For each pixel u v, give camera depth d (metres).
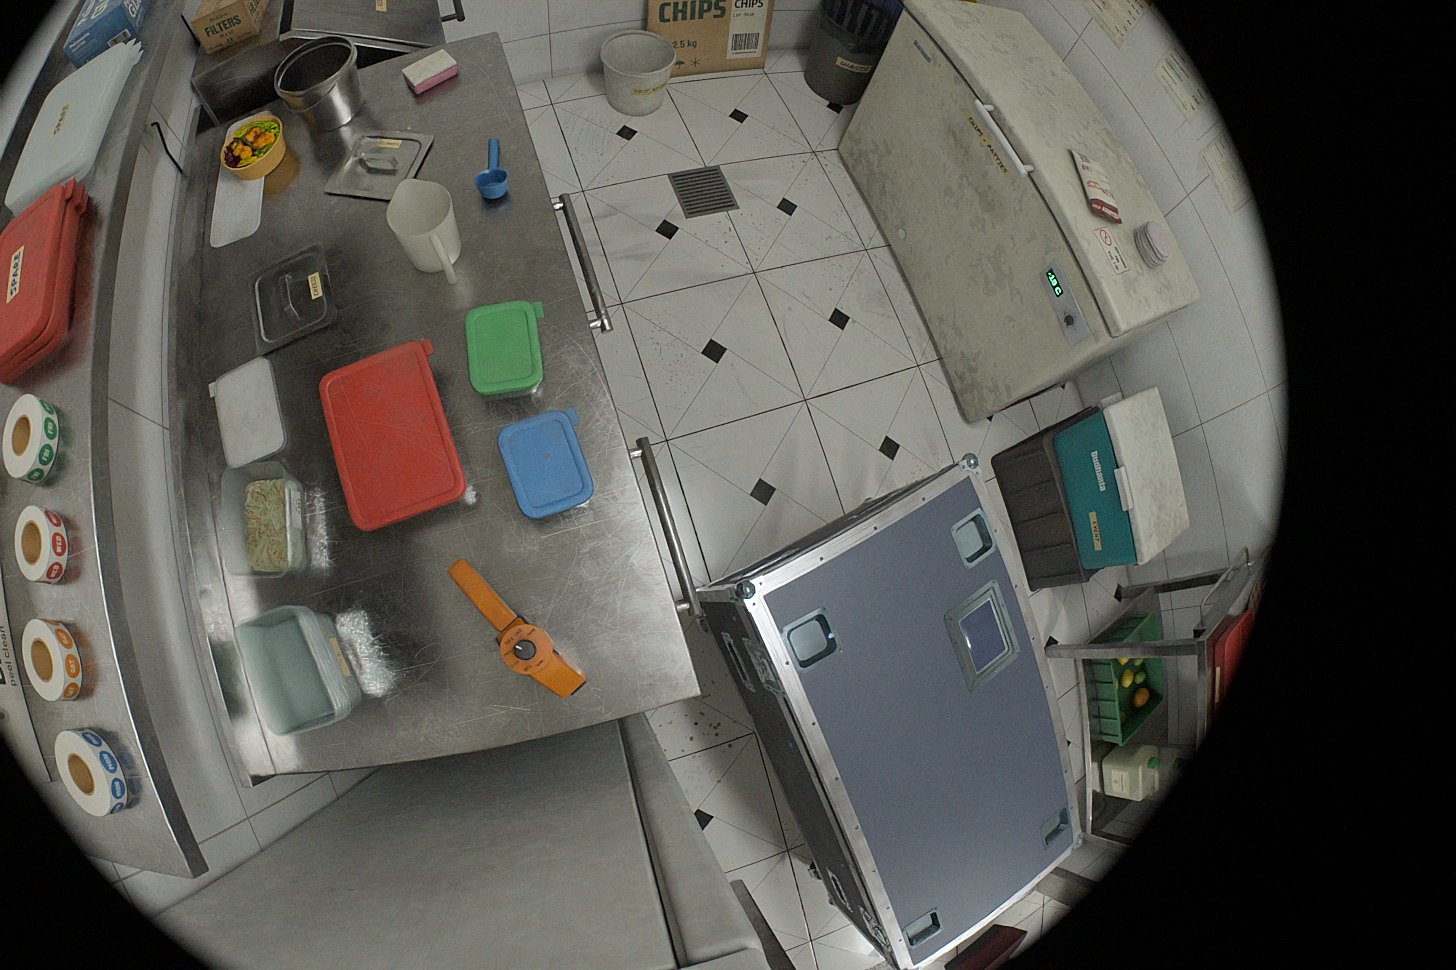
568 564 0.890
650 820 0.641
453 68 1.131
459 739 0.811
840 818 0.929
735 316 1.969
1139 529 1.171
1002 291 1.501
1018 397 1.577
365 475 0.846
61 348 0.378
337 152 1.096
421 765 1.209
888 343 1.958
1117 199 1.176
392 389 0.883
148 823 0.274
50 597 0.319
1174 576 1.433
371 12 1.211
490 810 0.801
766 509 1.799
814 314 1.979
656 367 1.915
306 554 0.881
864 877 0.884
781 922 1.401
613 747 1.053
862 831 0.918
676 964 0.310
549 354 0.979
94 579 0.327
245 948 0.319
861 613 1.048
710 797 1.550
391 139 1.100
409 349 0.899
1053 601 1.705
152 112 0.878
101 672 0.307
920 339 1.967
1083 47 1.286
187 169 0.990
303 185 1.074
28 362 0.366
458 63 1.167
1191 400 1.306
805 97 2.270
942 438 1.869
